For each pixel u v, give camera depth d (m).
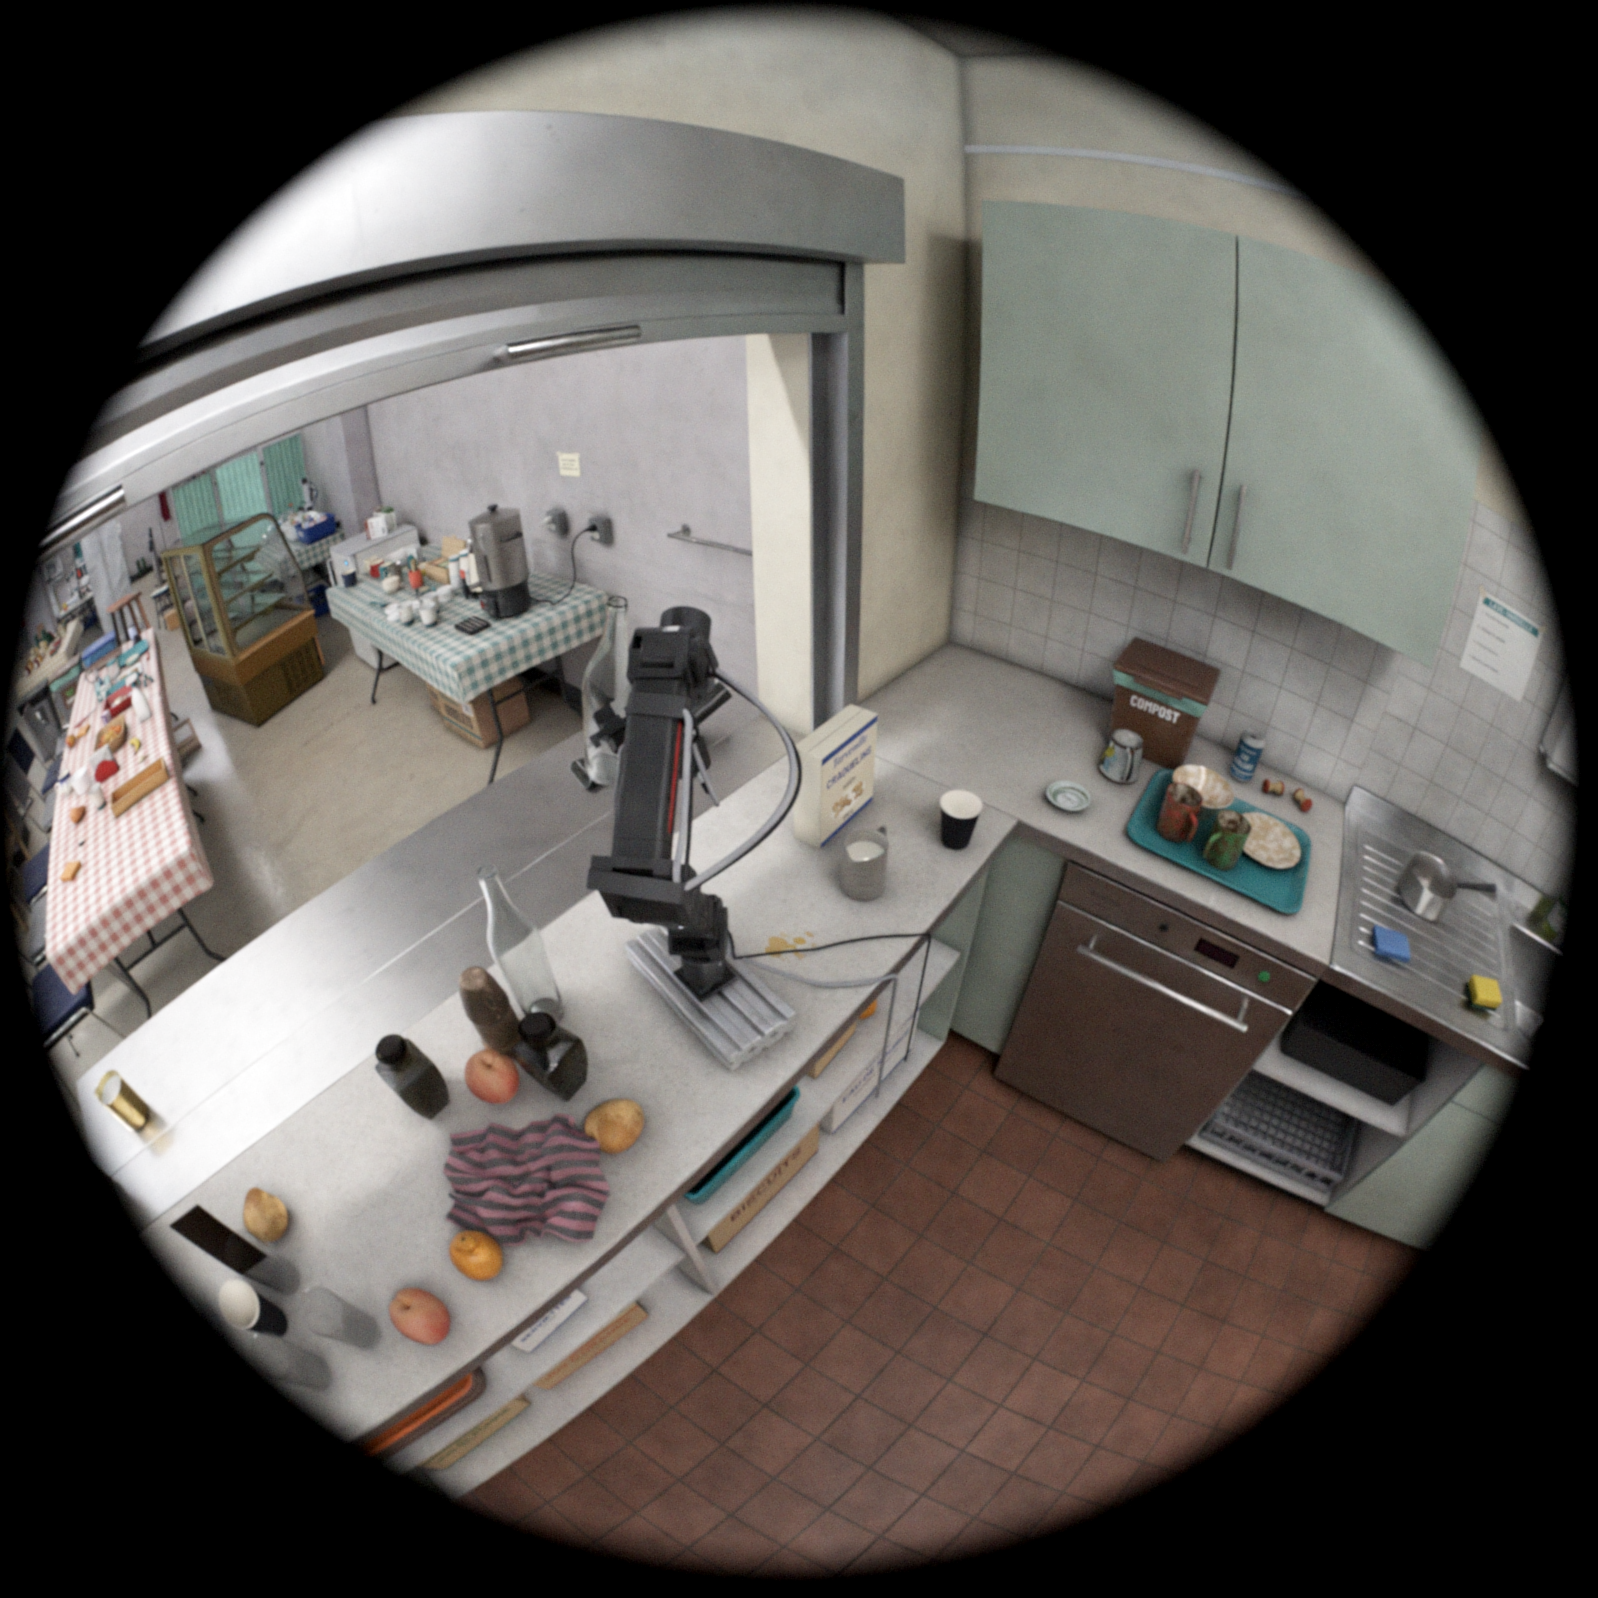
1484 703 1.003
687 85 0.634
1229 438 0.985
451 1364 0.570
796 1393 1.193
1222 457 1.014
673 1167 0.842
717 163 0.611
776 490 1.341
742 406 2.047
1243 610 1.400
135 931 1.467
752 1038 0.966
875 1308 1.377
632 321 0.743
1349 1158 1.302
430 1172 0.798
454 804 2.960
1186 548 1.124
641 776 0.697
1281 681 1.408
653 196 0.584
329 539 4.420
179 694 4.167
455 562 3.005
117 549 5.185
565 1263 0.717
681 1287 1.335
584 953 1.139
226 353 0.394
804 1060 0.982
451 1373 0.562
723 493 2.290
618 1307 0.993
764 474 1.338
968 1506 0.888
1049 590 1.736
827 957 1.133
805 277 0.936
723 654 2.697
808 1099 1.367
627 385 2.293
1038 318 1.092
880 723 1.674
